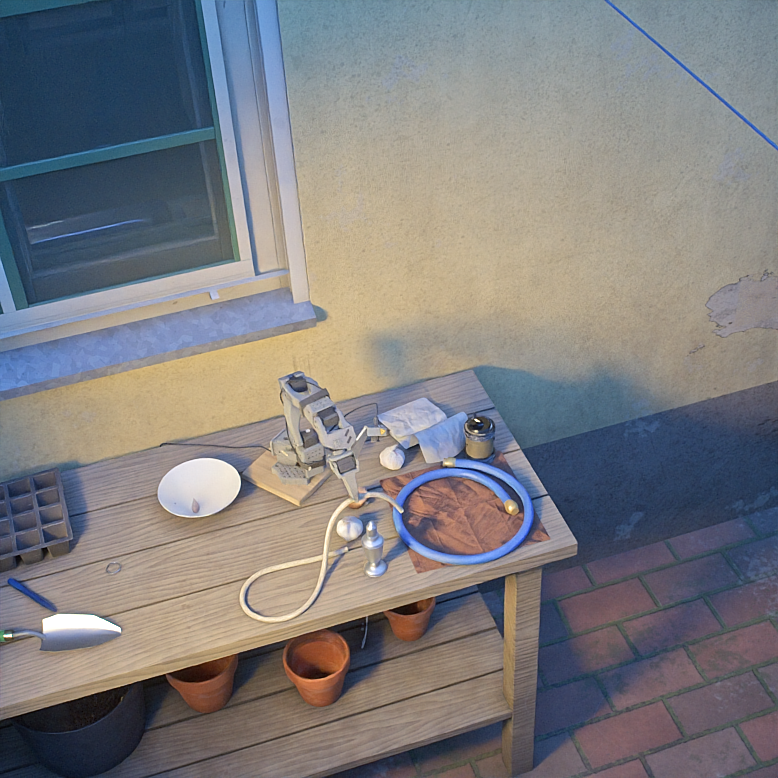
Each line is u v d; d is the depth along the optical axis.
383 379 2.694
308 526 2.360
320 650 2.724
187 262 2.402
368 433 2.177
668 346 2.922
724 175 2.654
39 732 2.436
